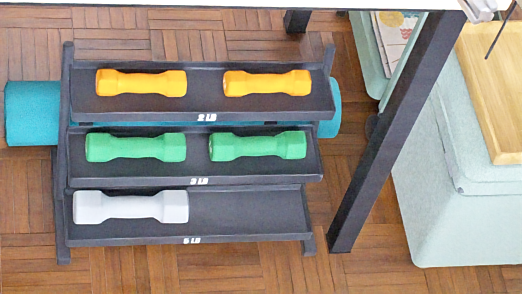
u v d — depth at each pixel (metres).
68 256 2.084
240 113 1.977
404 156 2.209
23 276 2.069
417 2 1.595
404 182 2.210
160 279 2.117
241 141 2.060
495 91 2.010
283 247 2.201
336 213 2.167
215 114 1.970
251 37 2.463
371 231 2.257
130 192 2.149
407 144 2.193
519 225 2.094
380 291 2.189
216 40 2.440
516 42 2.081
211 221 2.149
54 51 2.347
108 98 1.957
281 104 2.018
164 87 1.954
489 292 2.232
